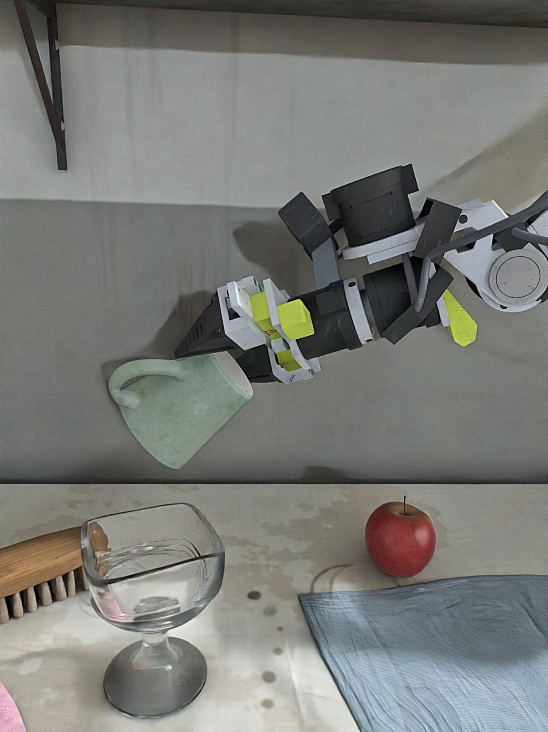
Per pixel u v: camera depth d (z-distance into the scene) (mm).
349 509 629
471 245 489
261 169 600
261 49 568
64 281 623
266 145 594
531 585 513
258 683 407
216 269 627
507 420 701
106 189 598
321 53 572
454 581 517
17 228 604
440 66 581
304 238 477
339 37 569
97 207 602
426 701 395
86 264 619
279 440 691
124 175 595
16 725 366
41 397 659
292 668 421
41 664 418
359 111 589
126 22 554
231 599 488
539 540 585
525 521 617
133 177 596
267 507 627
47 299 627
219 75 572
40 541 487
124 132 583
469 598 497
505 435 706
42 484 659
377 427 694
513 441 709
